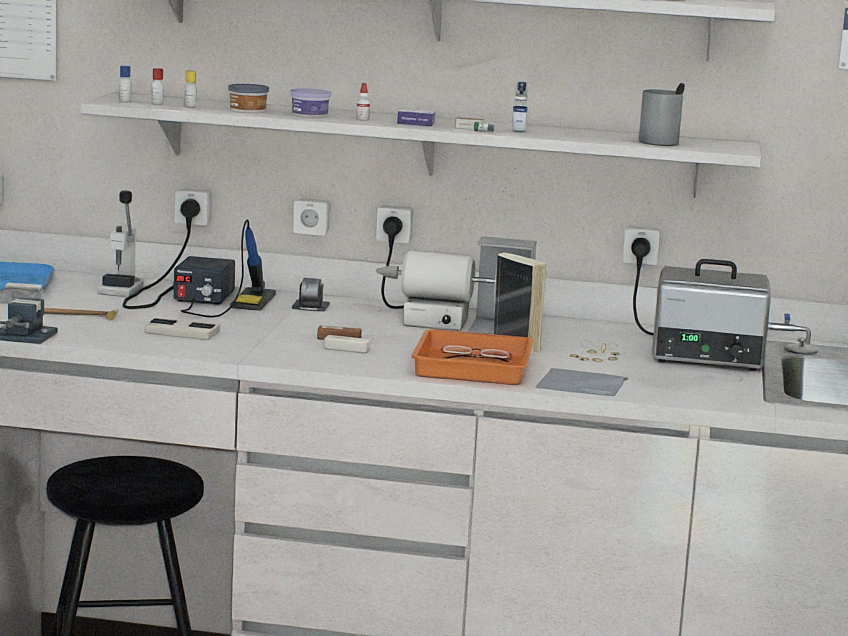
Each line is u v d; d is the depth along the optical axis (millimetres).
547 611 3370
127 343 3448
